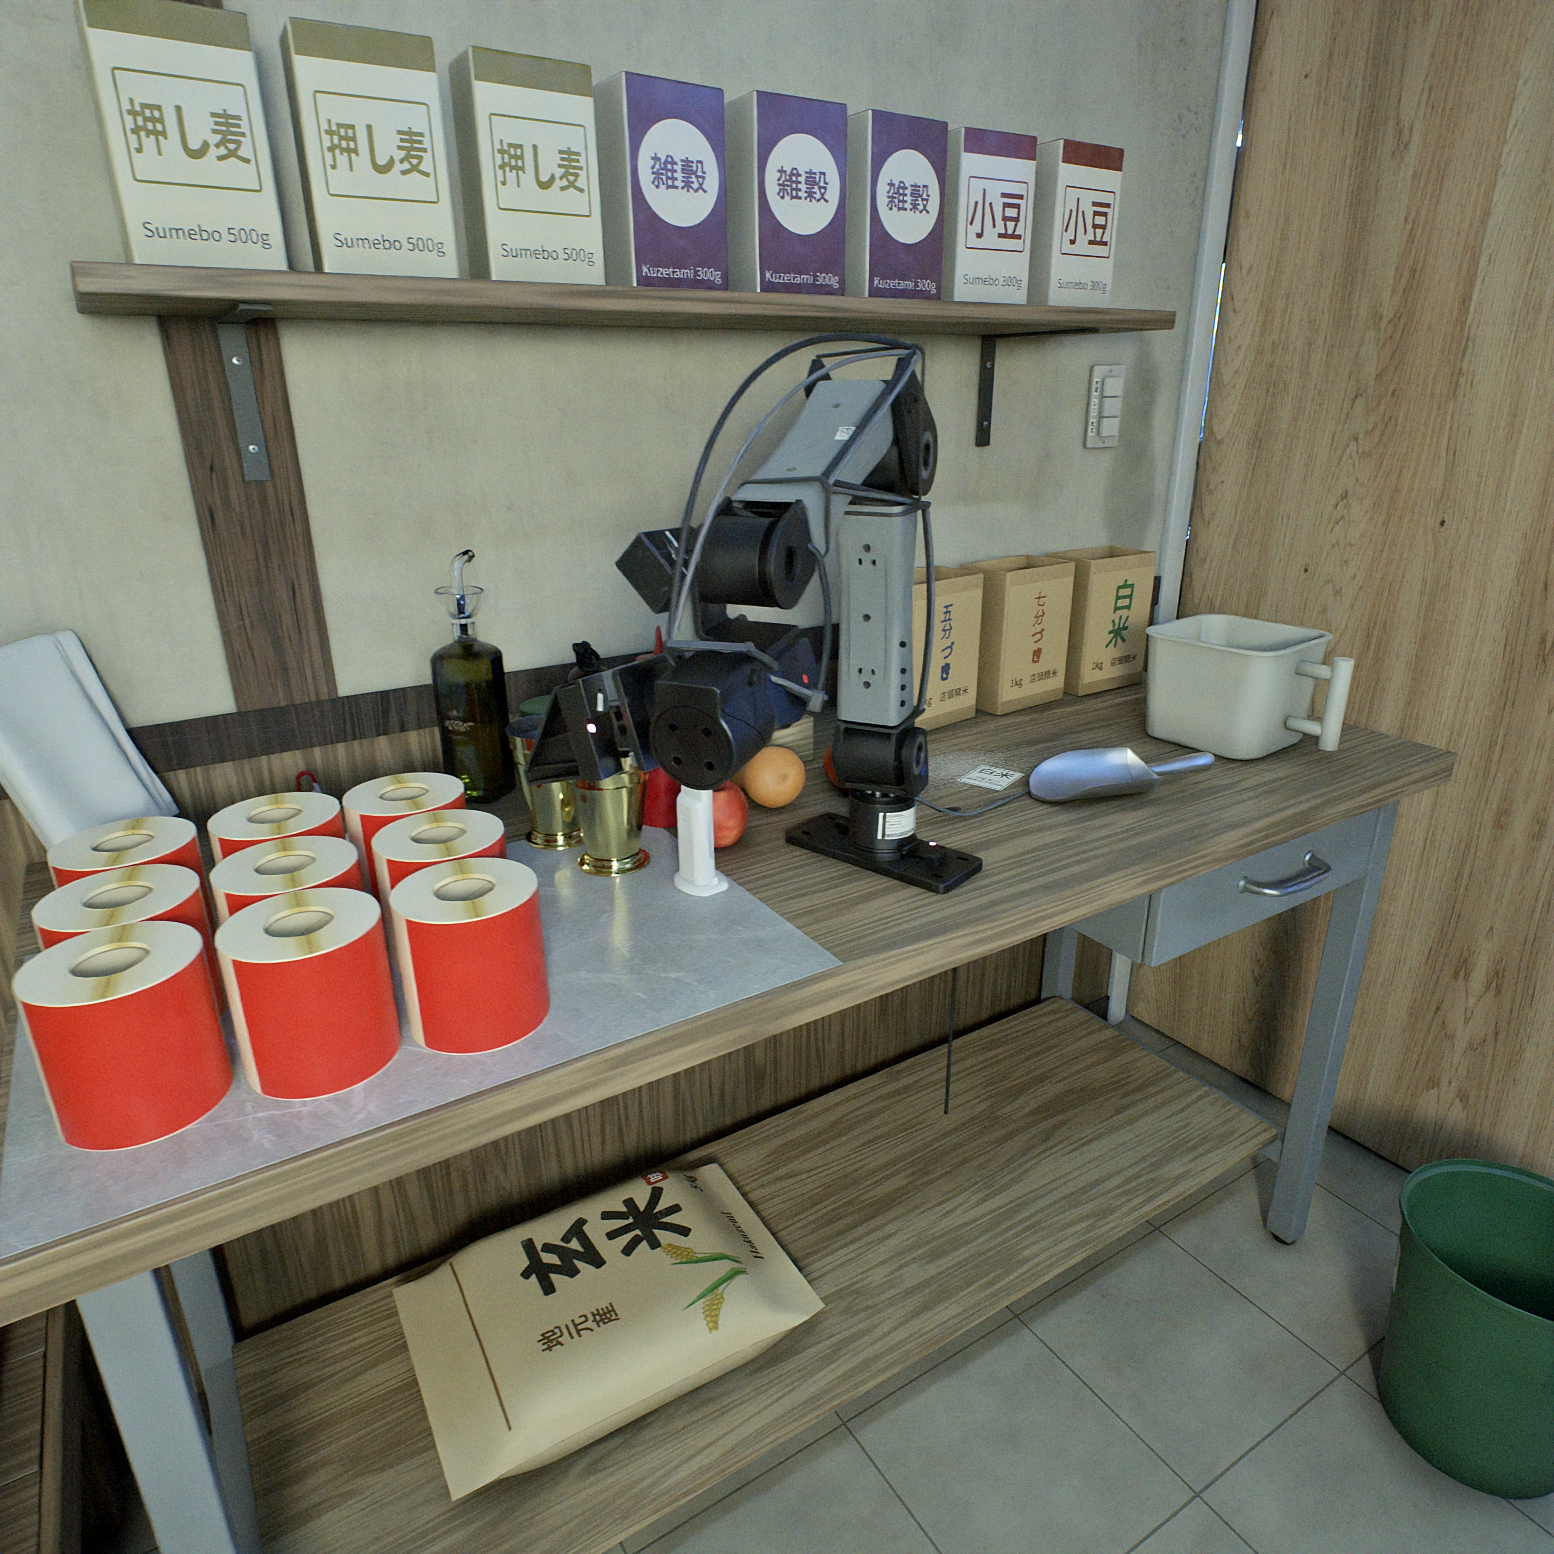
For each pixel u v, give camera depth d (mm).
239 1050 722
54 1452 908
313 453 1043
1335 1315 1456
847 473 714
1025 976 1935
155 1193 593
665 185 1014
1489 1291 1353
